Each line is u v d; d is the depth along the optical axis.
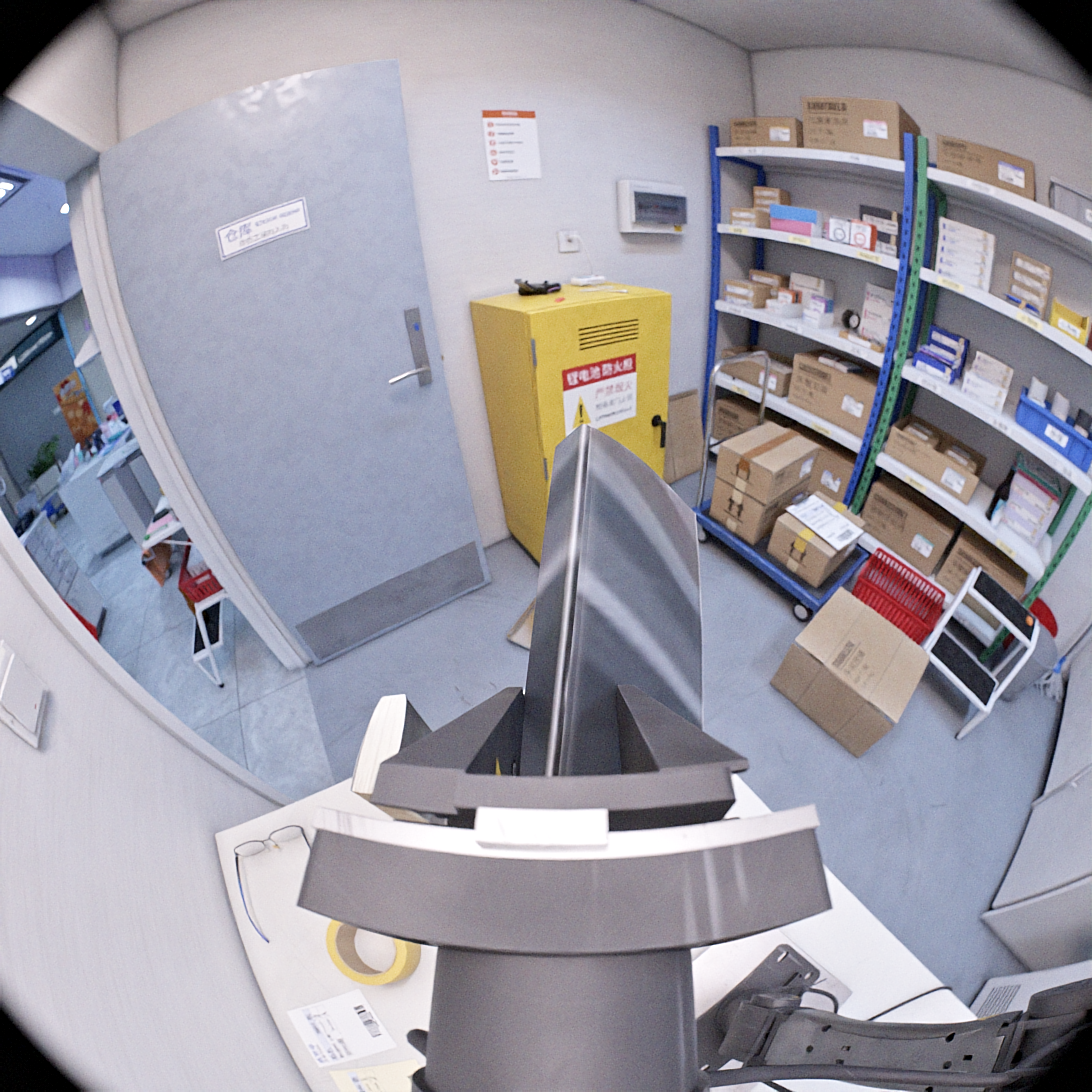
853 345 1.360
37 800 0.133
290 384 1.006
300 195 0.705
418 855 0.063
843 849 0.908
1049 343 0.745
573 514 0.194
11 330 2.152
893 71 0.537
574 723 0.157
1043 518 0.912
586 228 1.395
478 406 1.638
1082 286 0.460
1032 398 0.799
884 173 0.909
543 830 0.064
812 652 1.182
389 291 1.014
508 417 1.504
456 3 0.535
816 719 1.242
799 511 1.571
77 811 0.184
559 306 1.127
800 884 0.052
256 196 0.637
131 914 0.166
